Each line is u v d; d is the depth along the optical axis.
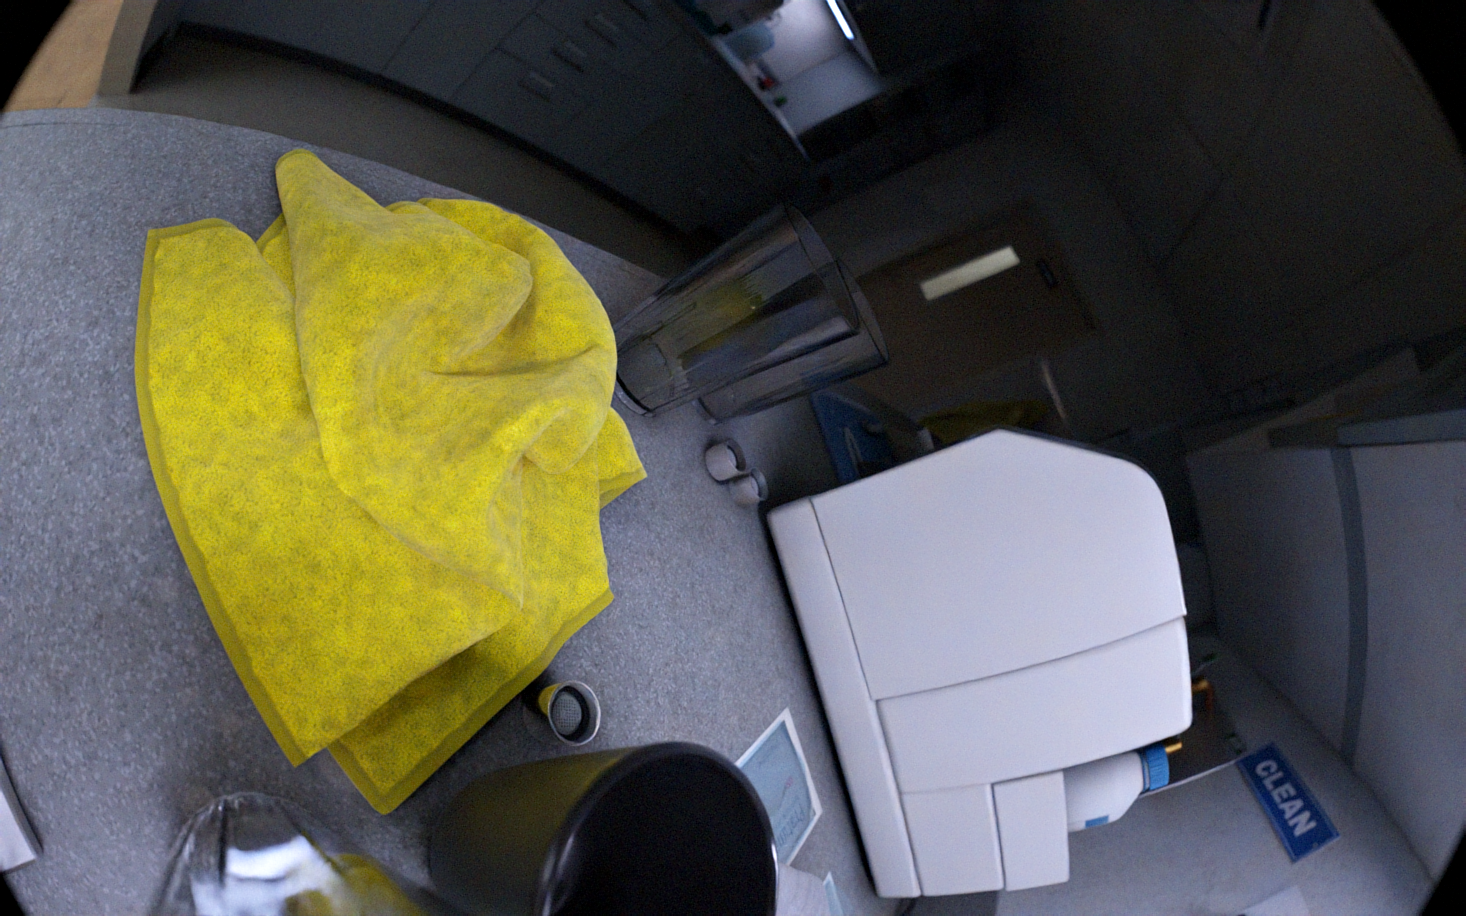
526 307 0.196
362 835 0.096
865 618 0.318
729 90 1.629
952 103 2.090
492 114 1.383
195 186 0.084
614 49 1.284
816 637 0.336
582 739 0.160
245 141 0.101
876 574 0.313
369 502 0.121
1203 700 0.424
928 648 0.296
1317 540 0.236
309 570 0.106
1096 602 0.241
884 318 2.986
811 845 0.281
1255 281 1.084
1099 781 0.246
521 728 0.158
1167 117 1.101
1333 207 0.454
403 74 1.030
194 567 0.078
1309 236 0.637
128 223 0.060
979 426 2.515
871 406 0.907
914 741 0.300
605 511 0.236
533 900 0.065
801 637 0.363
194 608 0.079
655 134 1.785
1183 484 1.042
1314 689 0.232
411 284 0.122
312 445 0.117
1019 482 0.265
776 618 0.341
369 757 0.107
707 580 0.287
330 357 0.108
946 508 0.289
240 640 0.083
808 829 0.284
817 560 0.334
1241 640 0.438
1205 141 0.952
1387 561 0.125
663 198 2.235
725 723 0.256
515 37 1.090
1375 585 0.141
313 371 0.106
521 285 0.159
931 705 0.295
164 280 0.076
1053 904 0.279
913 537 0.300
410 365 0.149
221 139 0.090
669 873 0.130
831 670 0.331
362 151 1.018
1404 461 0.098
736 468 0.333
